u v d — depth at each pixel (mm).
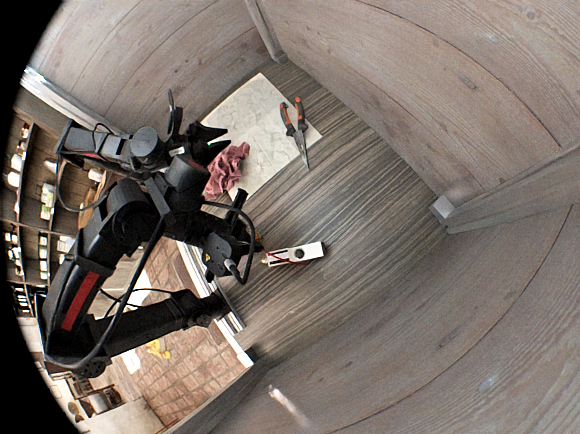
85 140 136
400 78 264
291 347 391
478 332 106
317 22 289
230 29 388
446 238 418
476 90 173
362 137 490
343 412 108
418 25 161
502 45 108
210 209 479
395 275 416
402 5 149
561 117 104
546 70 89
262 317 410
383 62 263
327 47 345
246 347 393
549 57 78
